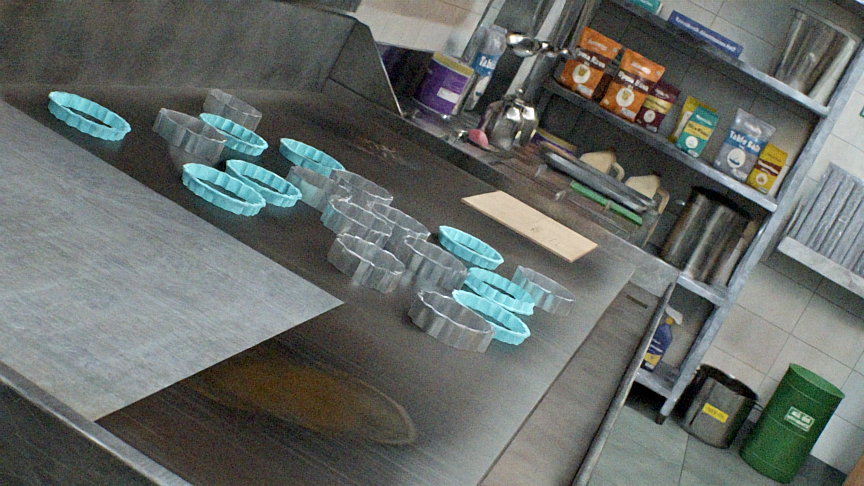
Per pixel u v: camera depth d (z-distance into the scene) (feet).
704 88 16.883
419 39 10.454
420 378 3.855
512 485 3.680
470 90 10.877
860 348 16.761
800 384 16.015
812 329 16.888
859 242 16.174
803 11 16.461
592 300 6.211
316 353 3.612
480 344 4.418
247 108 6.133
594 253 7.529
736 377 17.200
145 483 2.257
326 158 6.084
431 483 3.140
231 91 6.716
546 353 4.850
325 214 5.054
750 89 16.741
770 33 16.596
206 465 2.639
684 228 16.059
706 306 17.194
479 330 4.355
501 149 10.235
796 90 15.573
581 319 5.697
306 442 3.004
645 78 16.042
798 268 16.847
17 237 3.279
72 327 2.934
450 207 6.662
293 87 7.681
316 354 3.605
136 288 3.375
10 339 2.707
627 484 13.252
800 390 16.003
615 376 5.463
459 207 6.786
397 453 3.215
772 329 17.016
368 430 3.265
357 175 5.819
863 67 14.948
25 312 2.876
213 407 2.927
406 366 3.896
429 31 10.607
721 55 15.342
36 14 4.596
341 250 4.541
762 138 15.761
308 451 2.961
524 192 7.960
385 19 9.307
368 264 4.494
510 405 4.035
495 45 11.331
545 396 4.680
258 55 6.883
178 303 3.428
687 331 17.291
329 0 7.826
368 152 6.996
